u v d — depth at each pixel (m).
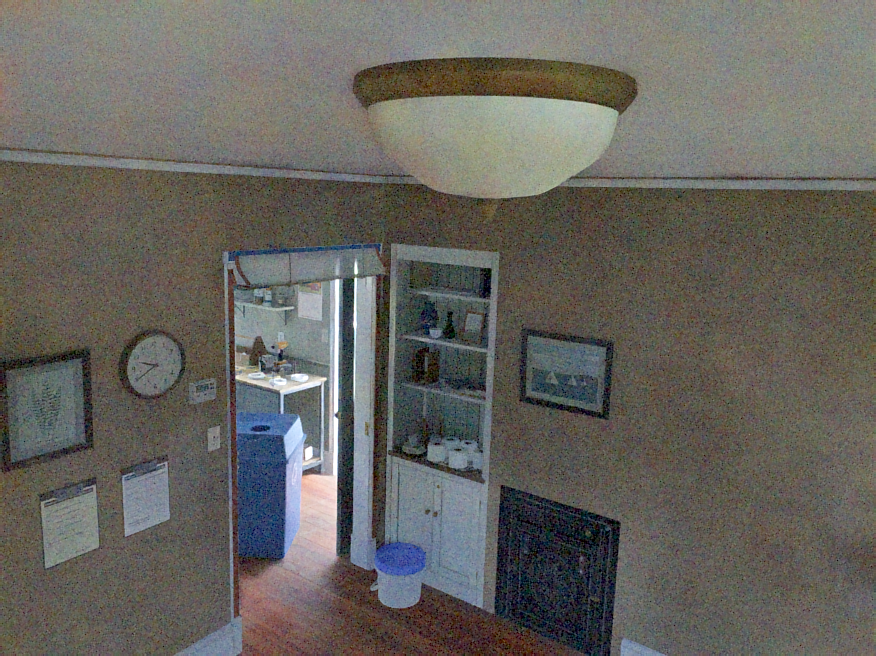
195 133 1.545
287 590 4.227
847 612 2.952
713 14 0.454
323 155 2.248
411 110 0.661
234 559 3.530
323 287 5.787
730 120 1.010
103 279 2.809
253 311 6.357
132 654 3.155
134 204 2.873
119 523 3.012
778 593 3.104
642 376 3.341
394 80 0.649
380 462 4.435
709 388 3.163
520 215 3.618
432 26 0.505
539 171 0.691
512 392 3.784
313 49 0.600
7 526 2.640
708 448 3.201
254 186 3.353
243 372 5.947
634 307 3.321
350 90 0.827
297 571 4.440
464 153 0.662
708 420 3.184
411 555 4.209
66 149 2.466
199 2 0.463
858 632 2.938
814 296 2.869
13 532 2.661
